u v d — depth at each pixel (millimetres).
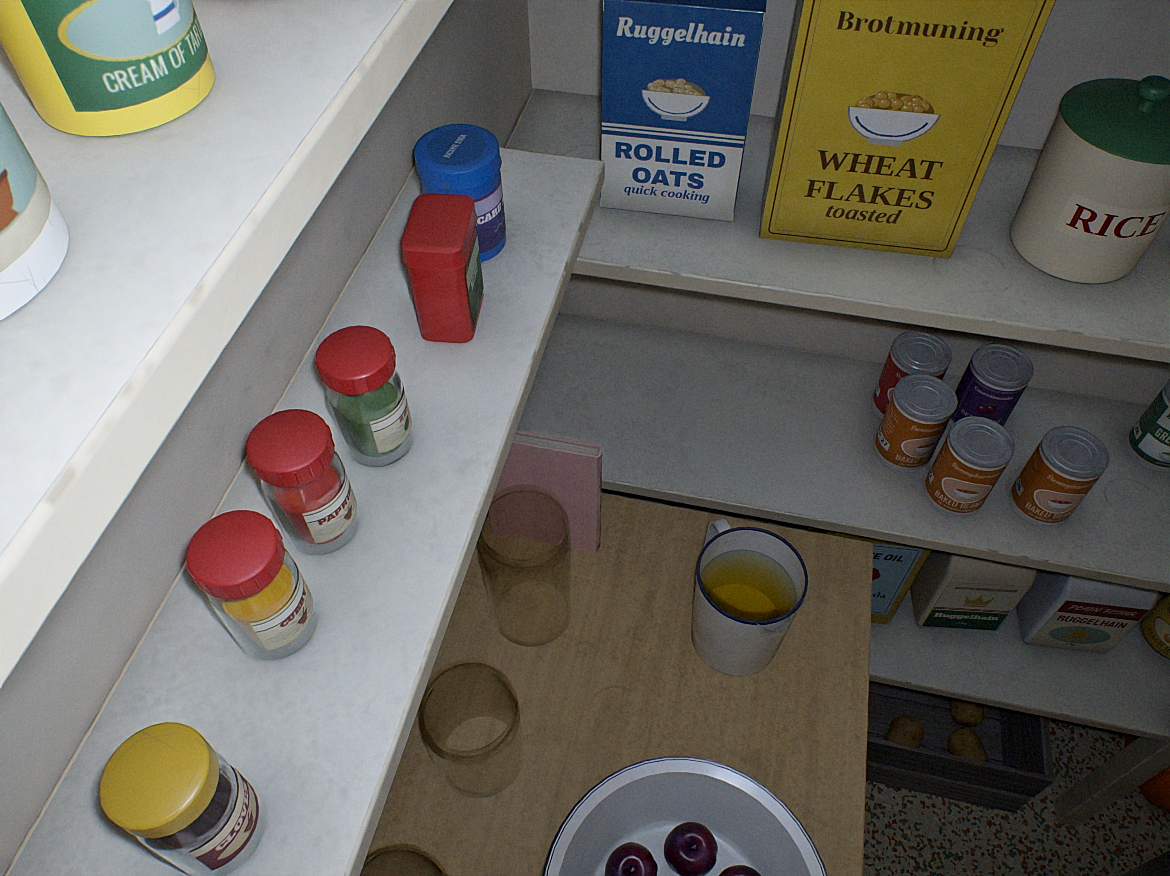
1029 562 1112
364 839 430
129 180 249
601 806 825
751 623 865
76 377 203
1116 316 840
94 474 195
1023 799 1661
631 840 871
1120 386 1249
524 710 956
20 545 178
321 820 430
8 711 405
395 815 890
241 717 461
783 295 872
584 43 1037
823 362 1310
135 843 423
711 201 913
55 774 445
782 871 818
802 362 1310
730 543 949
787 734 939
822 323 1282
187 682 473
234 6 311
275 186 249
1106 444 1213
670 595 1040
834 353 1322
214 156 256
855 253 898
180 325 217
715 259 893
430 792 903
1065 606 1354
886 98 775
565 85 1084
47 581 186
